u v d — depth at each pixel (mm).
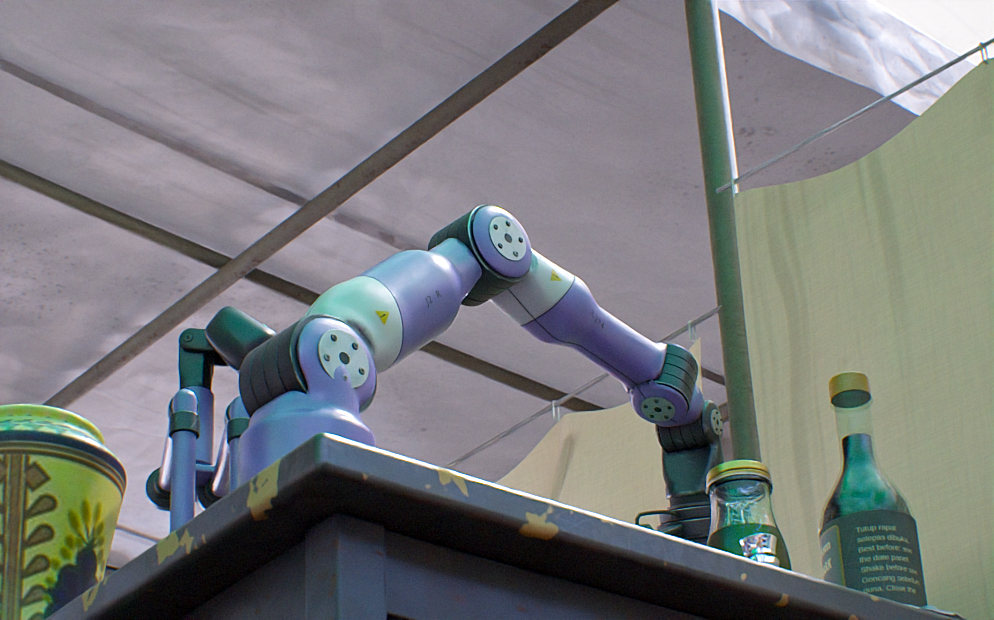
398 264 1651
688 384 1827
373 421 4863
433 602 1232
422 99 3902
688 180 4116
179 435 1707
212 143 4017
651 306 4493
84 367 4653
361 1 3687
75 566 1727
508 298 1766
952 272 2799
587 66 3837
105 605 1321
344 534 1206
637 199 4163
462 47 3787
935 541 2673
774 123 3986
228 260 4330
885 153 2954
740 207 3154
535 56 3722
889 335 2839
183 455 1698
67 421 1782
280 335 1554
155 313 4500
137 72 3848
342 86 3872
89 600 1338
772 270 3061
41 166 4100
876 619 1393
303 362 1529
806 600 1360
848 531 1657
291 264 4374
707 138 3275
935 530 2679
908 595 1629
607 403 4856
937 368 2763
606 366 1810
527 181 4107
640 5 3714
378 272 1638
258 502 1211
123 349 4510
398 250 4315
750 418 3040
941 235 2832
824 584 1377
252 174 4097
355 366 1553
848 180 2995
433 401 4808
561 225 4234
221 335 1966
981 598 2598
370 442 1527
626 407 3237
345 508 1210
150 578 1286
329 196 4065
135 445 4935
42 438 1741
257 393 1552
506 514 1238
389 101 3906
